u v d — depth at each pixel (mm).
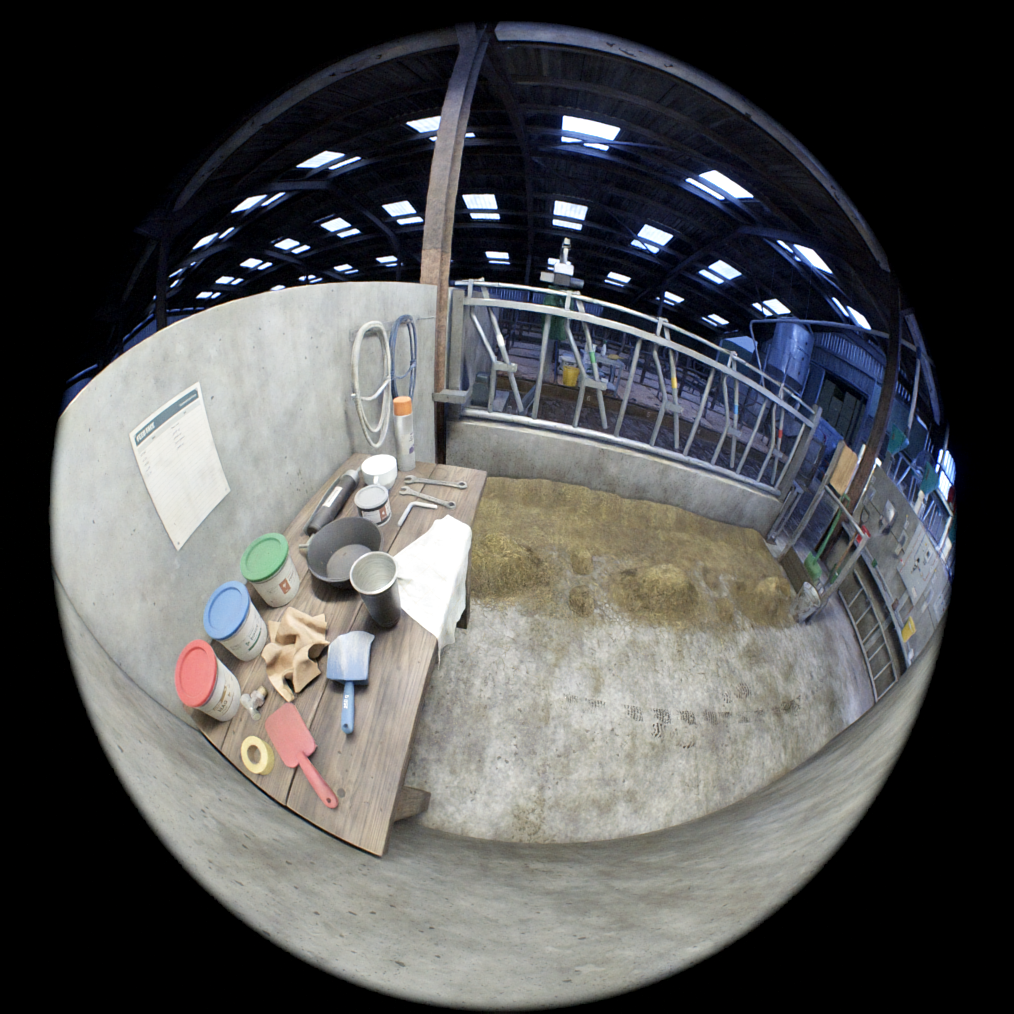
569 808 843
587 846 618
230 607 394
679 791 830
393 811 305
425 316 1466
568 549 2042
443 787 888
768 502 2169
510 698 1245
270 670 397
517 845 660
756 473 3951
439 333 1900
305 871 105
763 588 1648
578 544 2090
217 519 449
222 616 373
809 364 5020
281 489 690
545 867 391
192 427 328
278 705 375
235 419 461
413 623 584
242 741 284
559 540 2106
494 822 790
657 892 143
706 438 4570
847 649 1173
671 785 865
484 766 985
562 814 823
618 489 2418
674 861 258
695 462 2171
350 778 322
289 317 536
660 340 1643
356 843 231
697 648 1470
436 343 1920
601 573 1905
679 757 973
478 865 377
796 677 1165
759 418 1788
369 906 96
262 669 416
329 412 863
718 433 4490
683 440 4240
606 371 6491
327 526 664
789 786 364
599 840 708
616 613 1662
